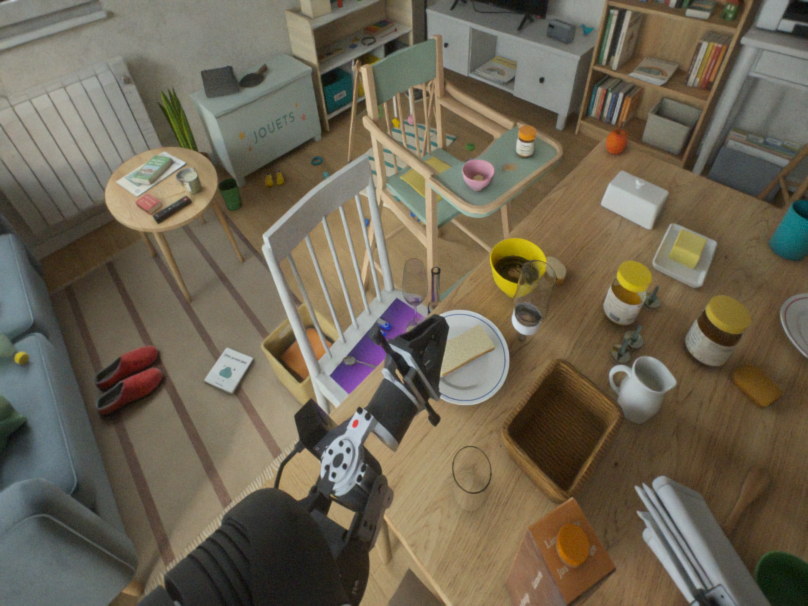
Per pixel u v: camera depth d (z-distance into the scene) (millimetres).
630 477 695
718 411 757
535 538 455
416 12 3674
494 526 662
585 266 1003
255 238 2358
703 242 967
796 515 645
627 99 2581
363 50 3031
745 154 2254
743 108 2330
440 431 766
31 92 2003
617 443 732
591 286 962
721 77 2122
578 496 682
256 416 1654
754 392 765
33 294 1606
